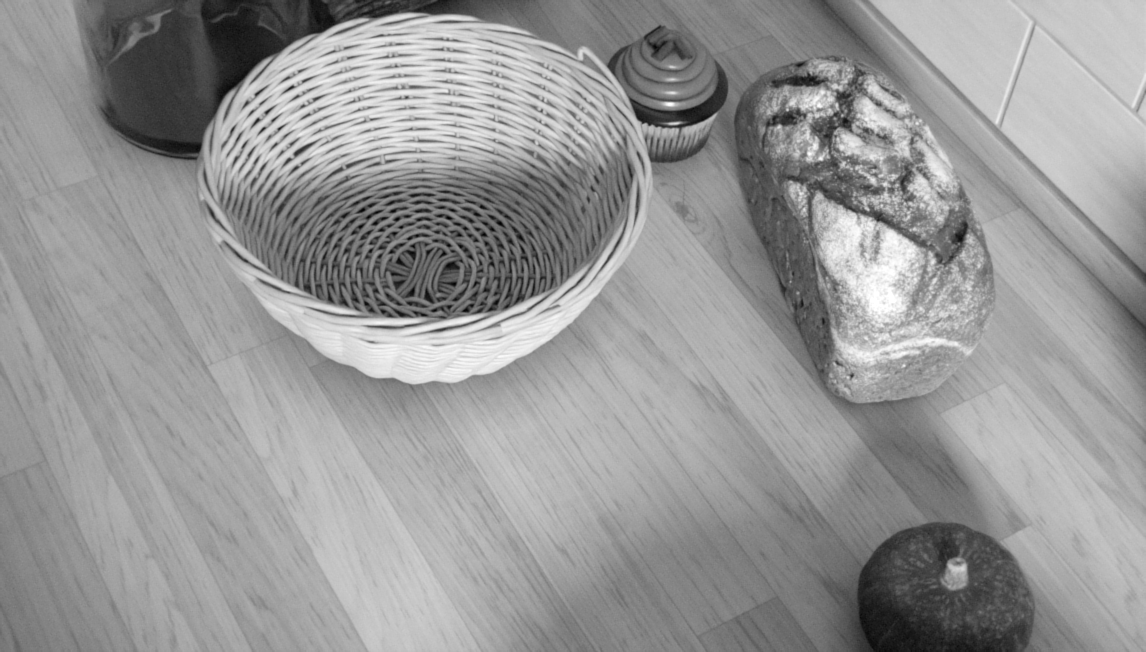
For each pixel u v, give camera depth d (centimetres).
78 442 78.0
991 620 70.0
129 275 84.5
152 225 86.7
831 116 81.2
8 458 77.2
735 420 81.5
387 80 86.9
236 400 80.2
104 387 80.1
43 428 78.4
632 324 84.8
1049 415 83.0
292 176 85.5
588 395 81.8
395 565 75.1
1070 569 77.5
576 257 84.5
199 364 81.4
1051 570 77.4
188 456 78.0
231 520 76.0
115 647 71.6
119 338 82.0
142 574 73.9
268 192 88.7
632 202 78.3
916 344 77.7
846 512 78.6
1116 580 77.3
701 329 84.9
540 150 87.2
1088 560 77.9
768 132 81.1
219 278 84.8
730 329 85.1
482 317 73.5
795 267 81.9
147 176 88.8
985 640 70.0
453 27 85.4
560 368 82.7
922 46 95.6
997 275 88.7
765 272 87.6
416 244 86.4
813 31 99.9
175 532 75.4
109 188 88.1
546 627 73.7
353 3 94.5
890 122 80.4
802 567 76.6
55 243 85.5
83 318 82.6
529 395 81.6
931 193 77.9
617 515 77.6
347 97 86.4
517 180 88.6
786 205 81.4
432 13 98.5
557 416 80.9
